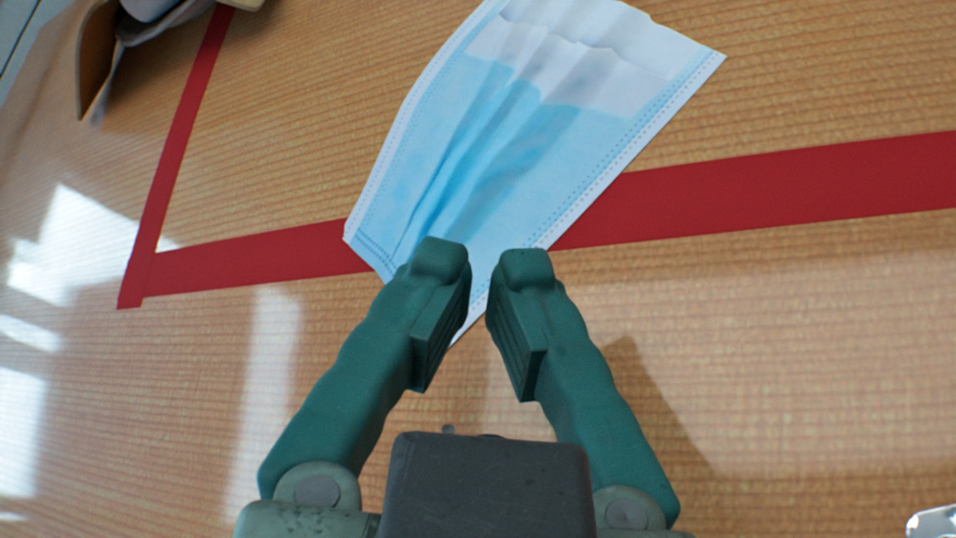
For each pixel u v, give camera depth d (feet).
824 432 0.615
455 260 0.613
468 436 0.328
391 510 0.285
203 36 1.550
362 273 0.976
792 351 0.660
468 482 0.303
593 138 0.874
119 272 1.317
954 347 0.580
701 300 0.728
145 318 1.205
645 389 0.720
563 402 0.530
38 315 1.455
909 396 0.586
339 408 0.476
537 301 0.607
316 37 1.285
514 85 0.933
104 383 1.200
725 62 0.828
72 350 1.308
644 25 0.908
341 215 1.045
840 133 0.720
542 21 0.989
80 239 1.472
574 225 0.840
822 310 0.661
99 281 1.348
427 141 0.974
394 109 1.084
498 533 0.281
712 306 0.720
